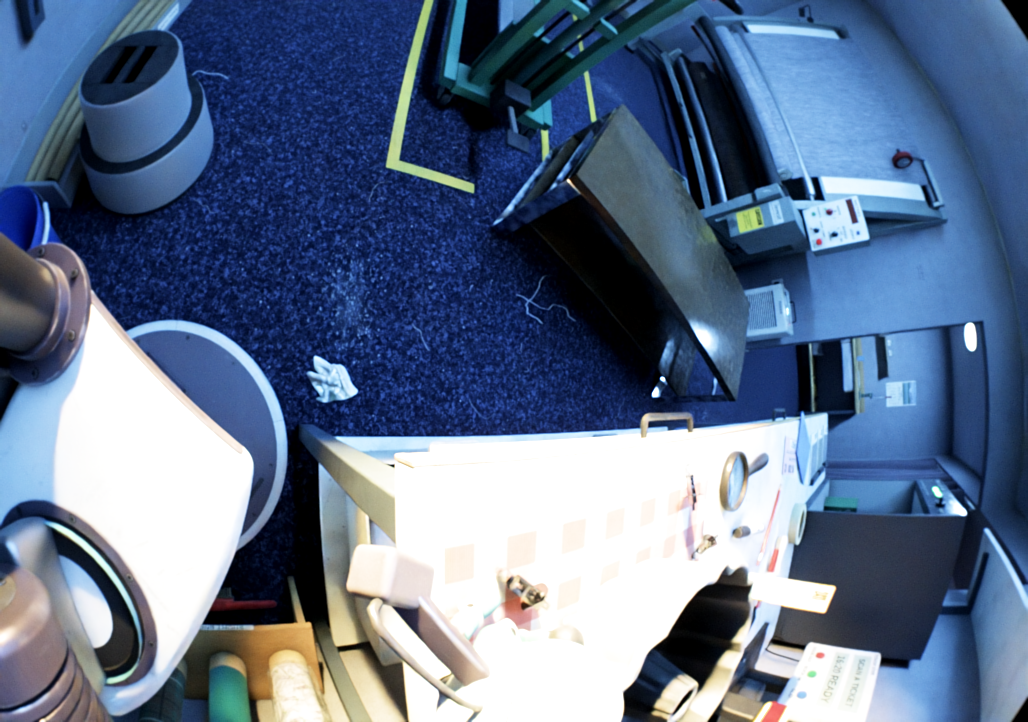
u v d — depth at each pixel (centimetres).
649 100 227.4
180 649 14.5
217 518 17.9
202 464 17.8
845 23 121.2
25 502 9.4
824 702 31.9
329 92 100.6
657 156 127.5
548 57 101.6
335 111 102.1
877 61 112.7
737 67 162.5
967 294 97.9
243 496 19.3
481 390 126.7
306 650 61.2
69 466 12.3
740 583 25.5
